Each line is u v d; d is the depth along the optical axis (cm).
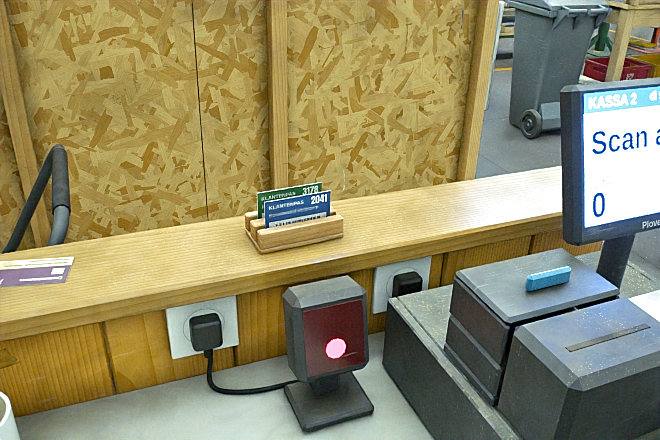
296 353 67.5
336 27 176.6
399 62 189.4
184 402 73.7
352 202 86.6
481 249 87.2
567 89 60.9
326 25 175.2
